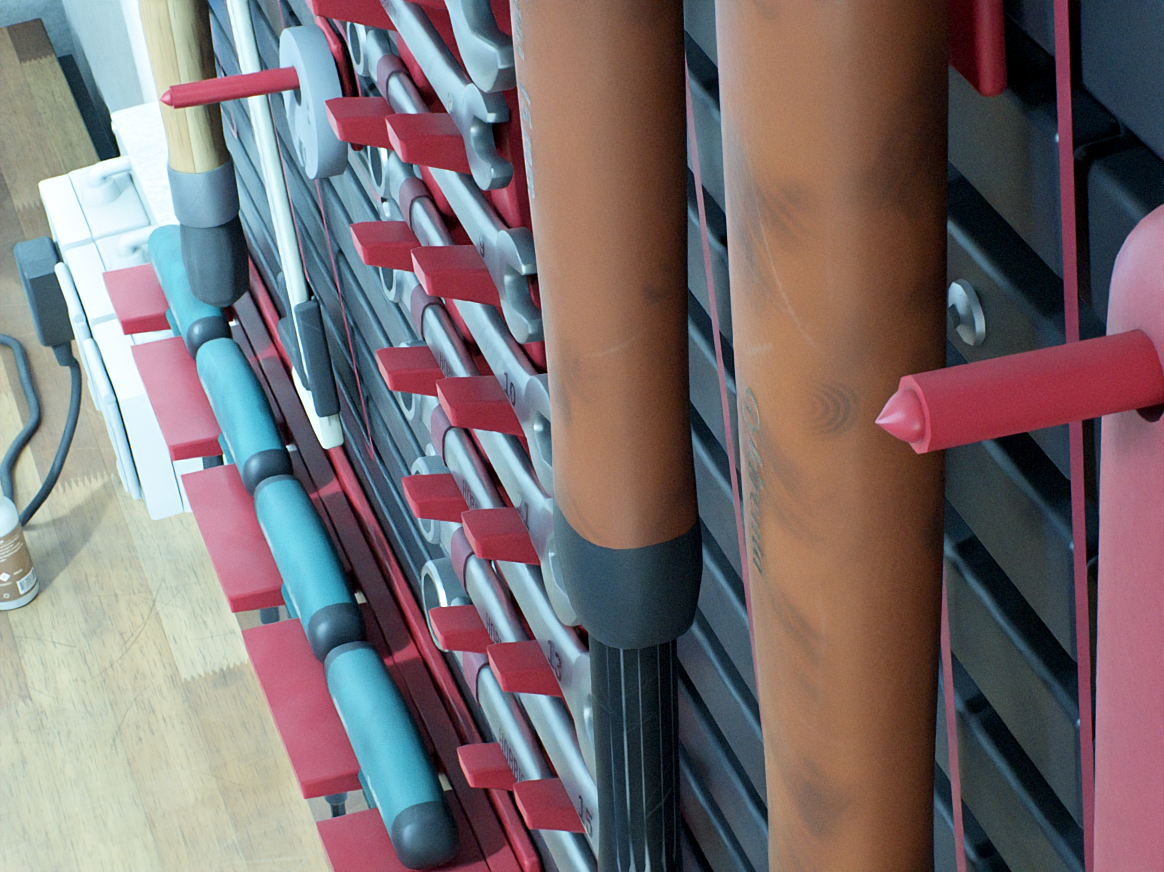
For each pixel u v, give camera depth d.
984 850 0.453
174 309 1.189
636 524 0.468
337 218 0.946
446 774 0.964
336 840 0.938
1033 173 0.343
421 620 1.023
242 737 1.624
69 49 2.484
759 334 0.355
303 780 0.964
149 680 1.676
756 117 0.336
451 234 0.651
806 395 0.352
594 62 0.420
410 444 0.936
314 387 1.008
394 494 1.017
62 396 1.933
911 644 0.376
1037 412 0.243
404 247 0.666
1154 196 0.319
